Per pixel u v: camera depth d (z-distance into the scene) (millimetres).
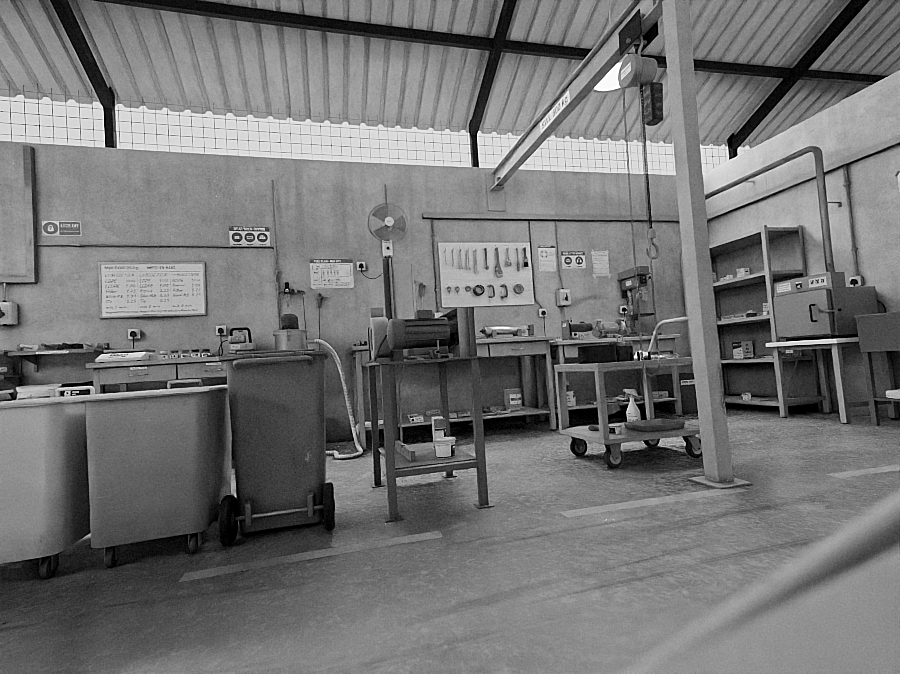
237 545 1973
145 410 1849
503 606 1339
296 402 2119
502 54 4761
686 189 2495
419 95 4991
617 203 5638
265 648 1220
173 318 4364
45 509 1755
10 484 1734
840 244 4449
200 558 1863
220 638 1284
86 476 1954
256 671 1130
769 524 1840
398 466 2241
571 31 4656
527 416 5062
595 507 2146
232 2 3994
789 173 4881
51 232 4182
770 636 103
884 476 2405
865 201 4246
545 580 1477
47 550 1753
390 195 4957
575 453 3241
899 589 108
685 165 2496
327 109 4960
